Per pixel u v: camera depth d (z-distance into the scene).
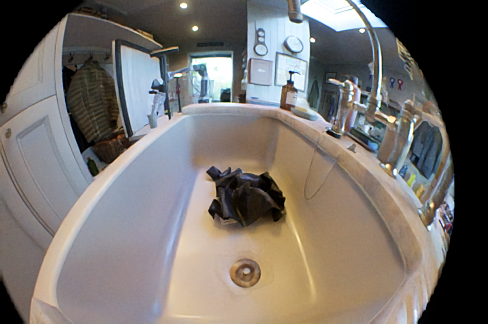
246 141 0.526
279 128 0.457
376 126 1.012
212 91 4.556
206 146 0.541
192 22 0.940
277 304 0.197
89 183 0.497
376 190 0.102
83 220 0.098
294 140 0.361
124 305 0.124
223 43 1.765
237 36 1.547
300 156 0.334
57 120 0.216
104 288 0.104
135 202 0.206
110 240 0.139
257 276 0.253
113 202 0.152
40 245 0.154
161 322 0.156
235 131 0.499
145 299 0.181
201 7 0.554
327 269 0.195
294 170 0.371
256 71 1.128
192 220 0.363
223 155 0.567
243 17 0.805
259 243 0.314
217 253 0.297
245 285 0.239
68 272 0.060
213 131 0.500
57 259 0.053
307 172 0.304
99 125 0.927
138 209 0.214
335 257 0.182
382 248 0.082
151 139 0.251
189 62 2.144
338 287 0.148
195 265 0.272
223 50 1.897
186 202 0.410
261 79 1.193
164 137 0.303
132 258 0.180
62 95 0.187
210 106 0.426
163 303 0.197
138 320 0.123
